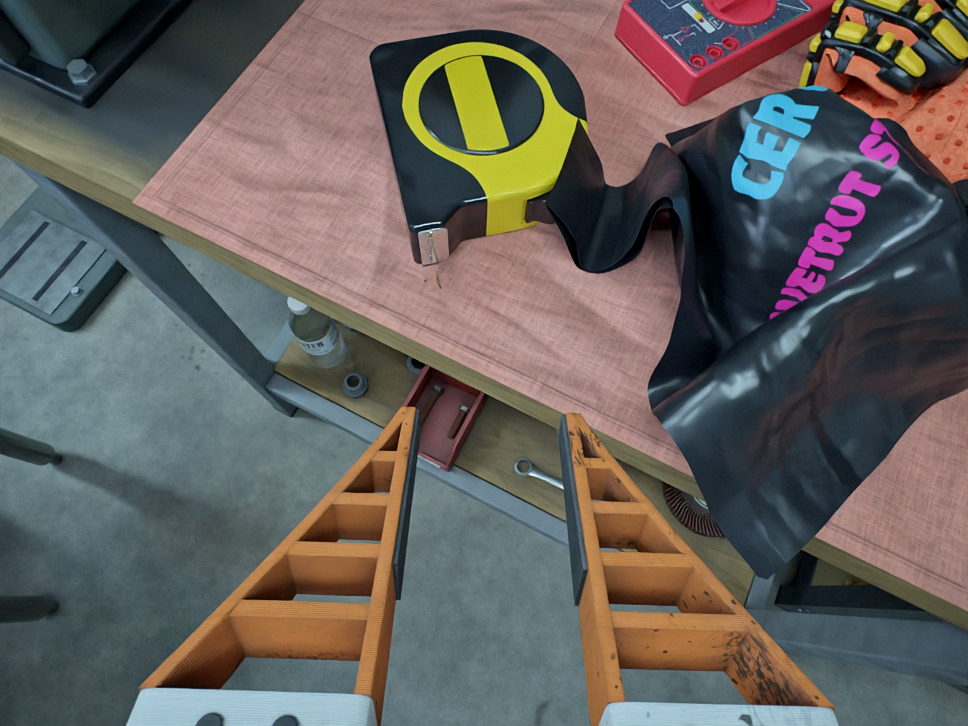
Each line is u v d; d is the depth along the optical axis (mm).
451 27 389
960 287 242
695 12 367
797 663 1085
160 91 367
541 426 1032
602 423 300
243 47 381
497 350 312
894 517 287
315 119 361
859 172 254
